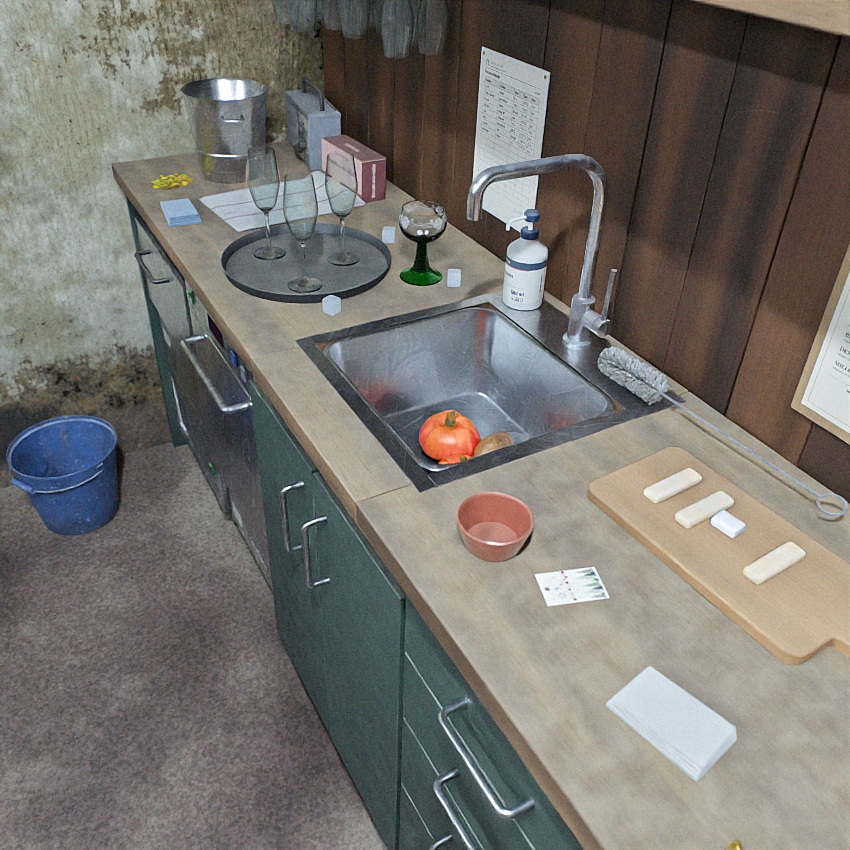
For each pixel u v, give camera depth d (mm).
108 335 2370
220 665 1967
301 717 1860
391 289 1580
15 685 1904
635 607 948
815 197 1039
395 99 1933
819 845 730
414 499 1088
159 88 2087
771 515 1058
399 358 1498
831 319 1055
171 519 2371
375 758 1421
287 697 1901
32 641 2007
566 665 879
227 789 1716
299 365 1348
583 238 1461
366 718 1402
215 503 2433
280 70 2212
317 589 1462
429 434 1423
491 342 1553
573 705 839
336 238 1756
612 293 1319
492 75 1563
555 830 846
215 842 1627
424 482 1114
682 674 875
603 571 993
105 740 1798
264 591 2161
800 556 983
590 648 899
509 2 1466
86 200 2141
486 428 1534
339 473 1127
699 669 881
